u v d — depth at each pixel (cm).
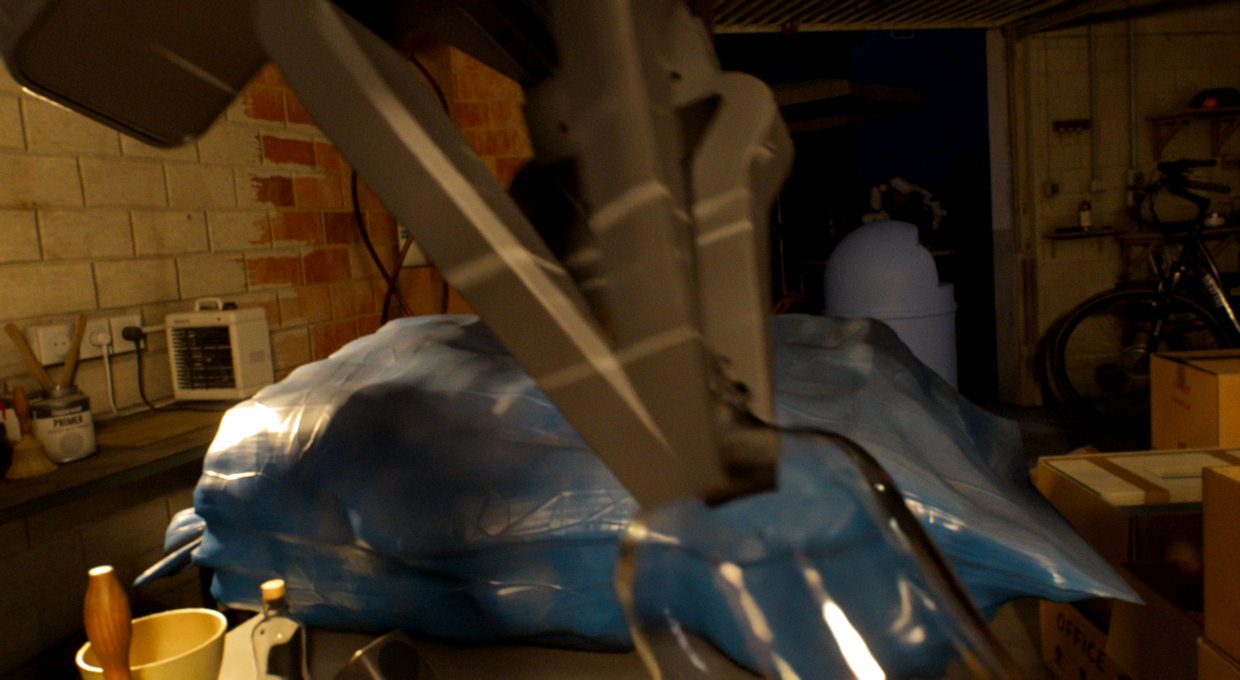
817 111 852.6
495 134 379.8
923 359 297.3
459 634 67.8
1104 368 470.0
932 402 71.1
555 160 16.7
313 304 282.6
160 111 19.0
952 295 304.4
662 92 10.1
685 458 10.0
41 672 192.1
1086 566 53.8
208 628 68.9
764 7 386.6
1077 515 180.3
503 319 10.2
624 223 9.6
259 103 263.0
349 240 301.7
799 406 64.4
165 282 227.7
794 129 876.2
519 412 69.3
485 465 64.5
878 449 58.6
